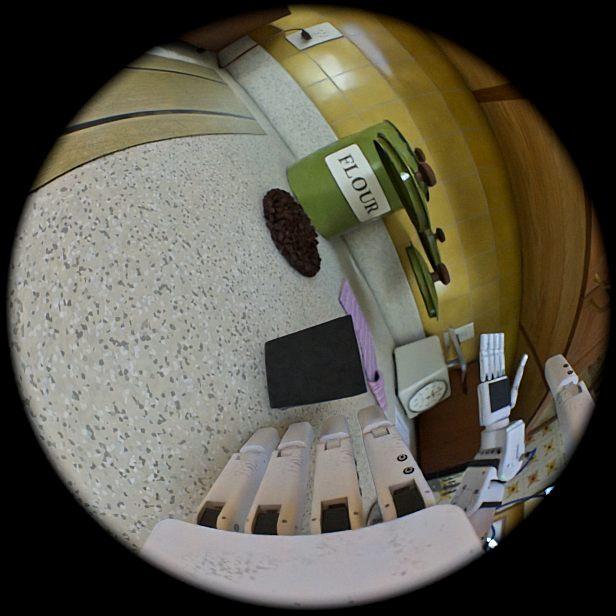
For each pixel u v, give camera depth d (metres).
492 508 0.169
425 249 0.474
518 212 0.385
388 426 0.095
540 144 0.146
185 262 0.126
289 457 0.082
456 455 0.497
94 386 0.058
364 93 0.325
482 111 0.260
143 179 0.104
